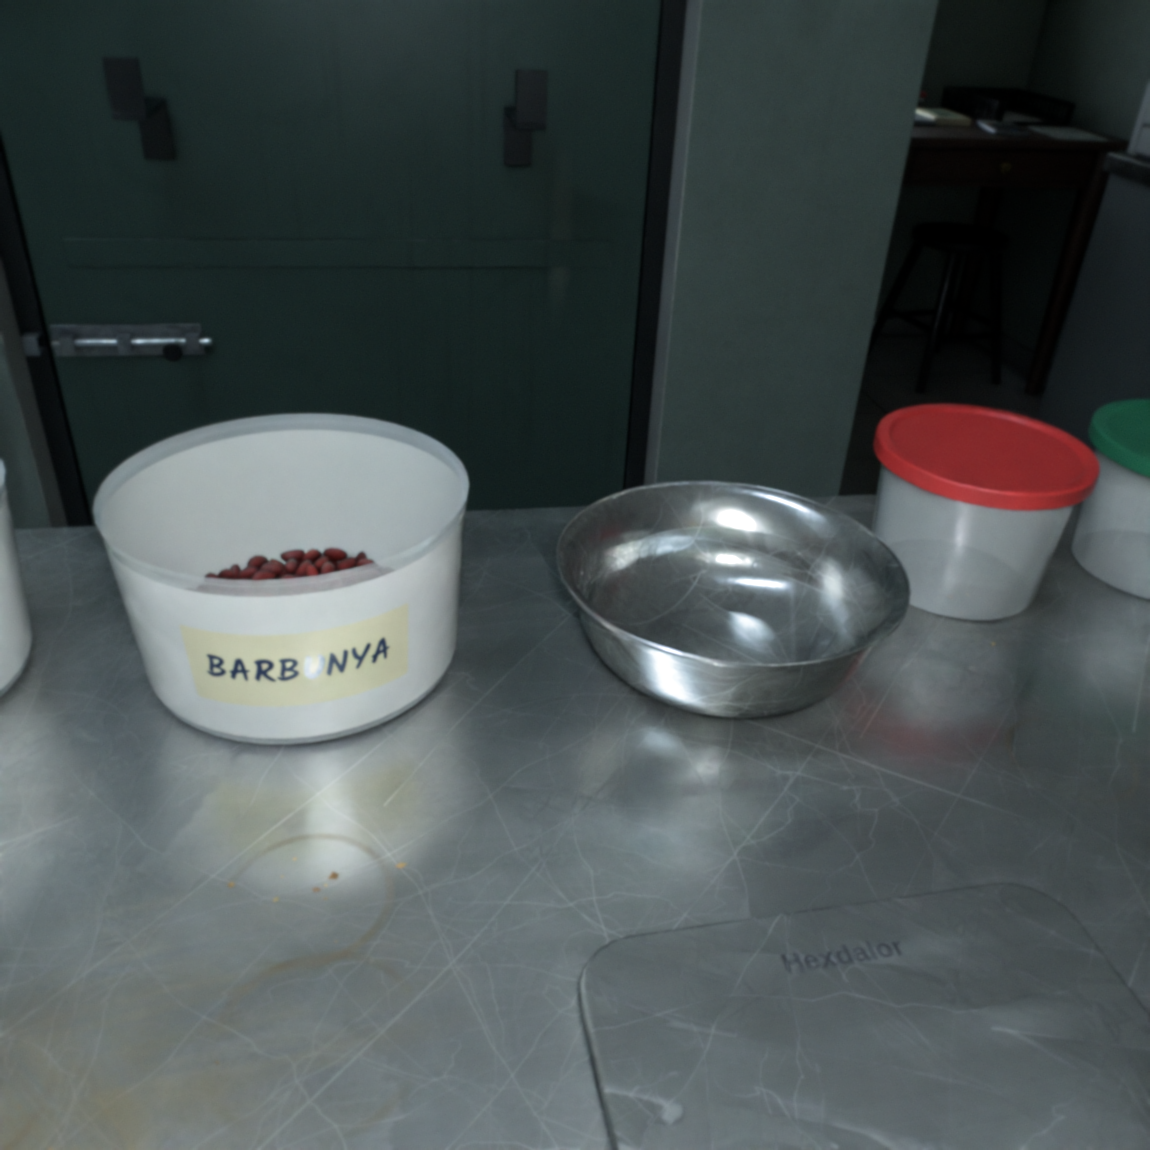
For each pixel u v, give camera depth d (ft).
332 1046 1.010
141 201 4.765
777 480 5.883
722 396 5.541
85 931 1.111
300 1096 0.965
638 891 1.193
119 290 4.956
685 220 5.002
